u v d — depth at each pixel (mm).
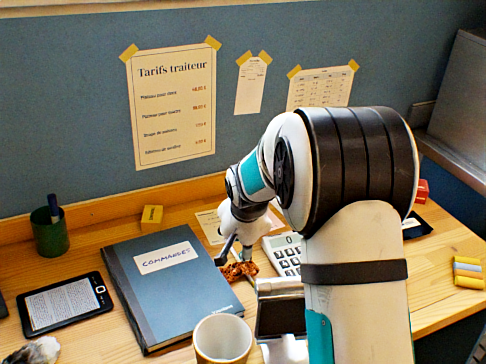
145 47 1049
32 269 1070
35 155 1062
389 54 1396
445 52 1502
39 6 912
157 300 998
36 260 1093
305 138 354
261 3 1123
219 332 890
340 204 355
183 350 933
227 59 1159
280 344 956
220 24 1103
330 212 355
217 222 1250
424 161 1756
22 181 1080
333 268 349
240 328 872
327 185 346
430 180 1840
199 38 1097
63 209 1097
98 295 1014
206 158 1286
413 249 1229
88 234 1176
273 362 921
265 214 917
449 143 1507
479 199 2095
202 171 1303
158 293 1014
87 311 981
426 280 1142
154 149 1195
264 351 940
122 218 1235
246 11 1116
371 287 345
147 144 1178
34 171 1080
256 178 618
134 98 1099
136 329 937
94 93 1050
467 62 1391
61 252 1105
